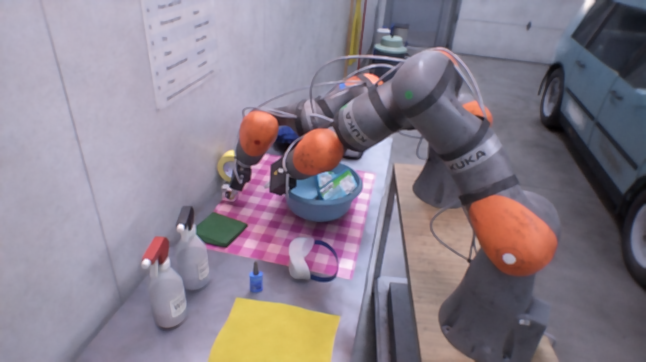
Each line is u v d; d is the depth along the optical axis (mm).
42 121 820
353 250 1397
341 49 4171
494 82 6170
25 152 794
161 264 1005
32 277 861
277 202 1610
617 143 3084
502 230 897
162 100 1214
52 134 849
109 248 1093
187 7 1260
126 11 1002
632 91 3042
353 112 1049
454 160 945
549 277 2641
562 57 4510
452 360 1083
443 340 1135
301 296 1211
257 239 1414
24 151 791
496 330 1052
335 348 1068
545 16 6897
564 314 2385
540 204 943
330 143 1156
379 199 1674
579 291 2551
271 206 1584
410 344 1852
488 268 1060
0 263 782
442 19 7324
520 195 909
